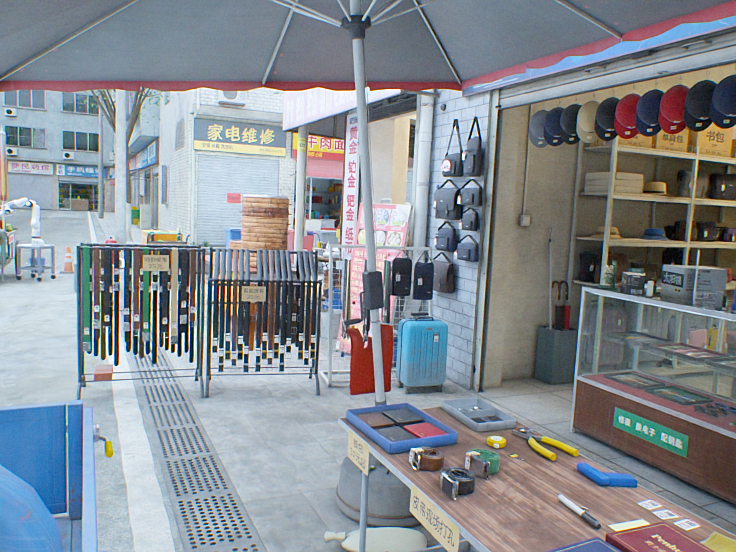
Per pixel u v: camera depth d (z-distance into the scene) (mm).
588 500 1491
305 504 2886
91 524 1015
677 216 5843
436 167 5322
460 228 4783
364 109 2612
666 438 3369
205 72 3667
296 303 4599
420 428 1867
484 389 4908
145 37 3199
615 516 1417
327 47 3661
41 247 9655
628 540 1196
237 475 3158
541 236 5184
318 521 2736
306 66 3841
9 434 1541
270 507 2842
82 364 4344
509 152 4761
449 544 1378
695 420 3204
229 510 2807
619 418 3665
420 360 4664
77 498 1592
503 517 1388
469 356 4878
